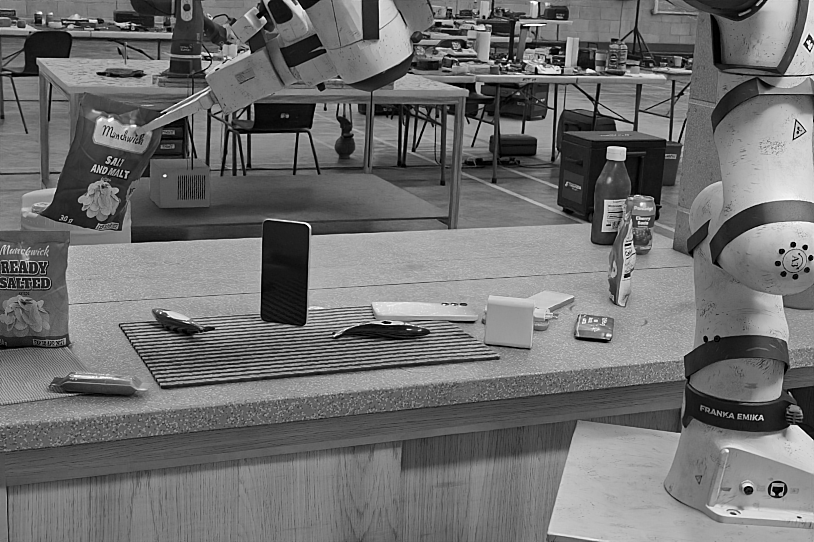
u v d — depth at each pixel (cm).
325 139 1004.8
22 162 829.7
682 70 932.9
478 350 183.8
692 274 238.9
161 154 758.7
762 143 138.4
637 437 171.5
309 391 164.0
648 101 1430.1
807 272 135.0
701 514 148.2
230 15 1975.2
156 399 158.2
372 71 139.4
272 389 164.0
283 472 168.2
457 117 600.5
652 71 933.2
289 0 148.3
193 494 163.6
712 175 246.4
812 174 140.5
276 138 996.0
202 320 191.2
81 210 152.2
